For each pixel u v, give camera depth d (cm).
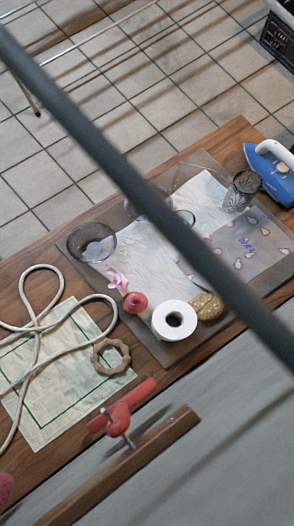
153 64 225.1
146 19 232.9
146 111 217.2
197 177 121.9
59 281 113.5
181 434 41.5
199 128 214.8
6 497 86.7
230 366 65.5
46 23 231.1
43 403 104.6
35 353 107.0
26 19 231.6
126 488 37.9
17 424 103.3
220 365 75.7
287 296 113.2
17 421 102.8
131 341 109.2
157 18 233.2
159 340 108.4
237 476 23.1
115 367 107.2
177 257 114.7
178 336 97.5
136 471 40.6
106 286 112.4
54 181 205.4
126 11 234.1
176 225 15.6
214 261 15.2
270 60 226.5
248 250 115.6
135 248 115.5
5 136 211.9
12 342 108.7
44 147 210.6
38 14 232.6
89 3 235.2
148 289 112.2
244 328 110.6
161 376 106.8
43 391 105.4
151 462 40.5
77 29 230.4
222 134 127.1
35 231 197.9
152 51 227.3
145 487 33.8
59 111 17.0
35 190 203.9
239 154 125.3
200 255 15.3
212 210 119.0
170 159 124.5
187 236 15.4
